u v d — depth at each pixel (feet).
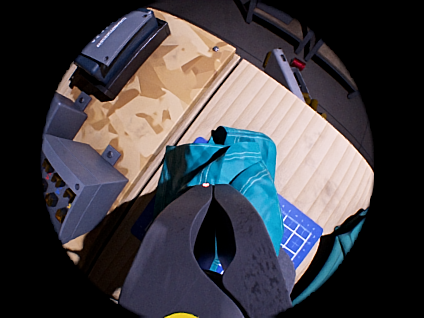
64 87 0.725
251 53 3.636
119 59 0.560
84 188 0.381
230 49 0.654
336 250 0.585
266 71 2.987
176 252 0.199
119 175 0.595
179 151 0.595
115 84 0.599
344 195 0.668
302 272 0.653
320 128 0.687
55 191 0.449
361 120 3.499
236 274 0.168
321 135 0.686
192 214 0.270
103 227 0.632
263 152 0.626
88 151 0.572
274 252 0.189
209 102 0.703
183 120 0.700
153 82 0.651
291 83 2.378
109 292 0.661
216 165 0.444
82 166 0.447
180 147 0.590
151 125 0.641
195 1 3.768
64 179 0.378
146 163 0.638
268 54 3.494
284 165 0.682
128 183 0.630
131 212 0.683
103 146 0.641
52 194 0.434
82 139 0.645
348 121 3.504
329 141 0.683
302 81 3.277
